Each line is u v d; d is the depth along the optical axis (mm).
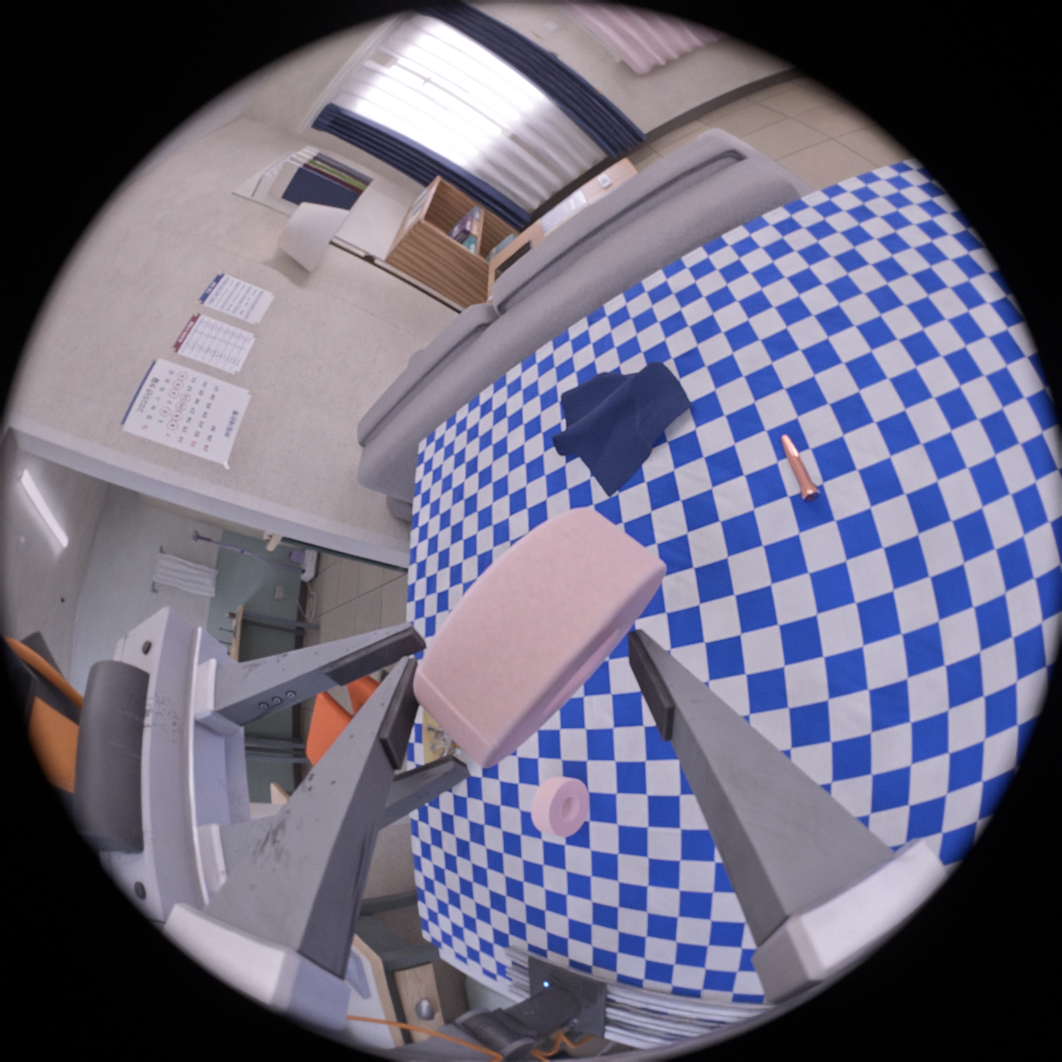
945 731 179
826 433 324
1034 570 141
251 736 2980
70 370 616
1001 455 178
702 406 436
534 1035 203
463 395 896
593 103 1481
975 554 195
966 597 196
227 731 112
